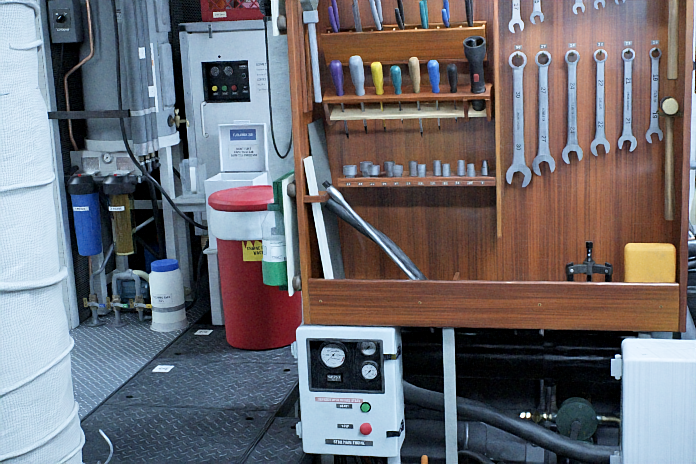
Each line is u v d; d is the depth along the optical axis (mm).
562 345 3032
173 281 4080
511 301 2600
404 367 3128
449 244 2849
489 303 2614
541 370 3039
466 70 2737
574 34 2659
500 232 2675
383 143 2827
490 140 2764
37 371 979
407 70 2770
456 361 3085
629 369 1764
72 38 3950
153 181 4000
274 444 2999
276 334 3815
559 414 3029
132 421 3217
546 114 2691
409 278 2688
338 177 2875
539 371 3042
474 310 2626
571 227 2769
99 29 4019
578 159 2726
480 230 2823
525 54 2696
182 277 4133
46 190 993
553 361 3024
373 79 2639
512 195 2783
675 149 2621
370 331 2687
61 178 4087
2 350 949
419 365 3115
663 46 2620
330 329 2710
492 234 2818
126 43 3867
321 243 2697
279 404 3299
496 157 2635
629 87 2635
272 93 3082
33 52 971
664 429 1774
